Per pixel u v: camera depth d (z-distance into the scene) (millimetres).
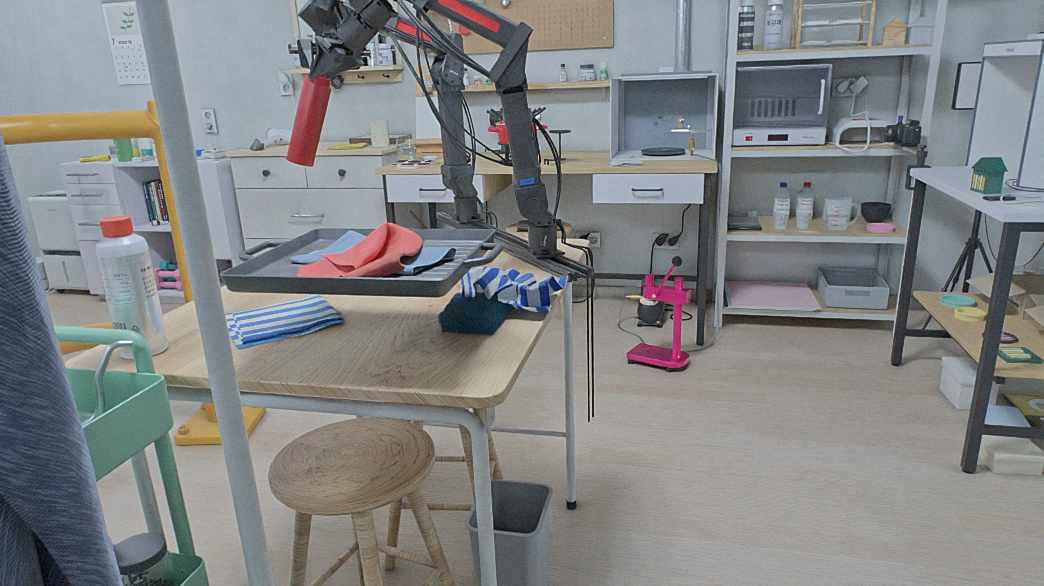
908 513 1744
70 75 3793
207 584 999
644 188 2663
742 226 2910
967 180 2093
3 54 3850
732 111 2735
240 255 1036
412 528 1763
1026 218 1653
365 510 1132
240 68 3549
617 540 1688
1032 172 1952
